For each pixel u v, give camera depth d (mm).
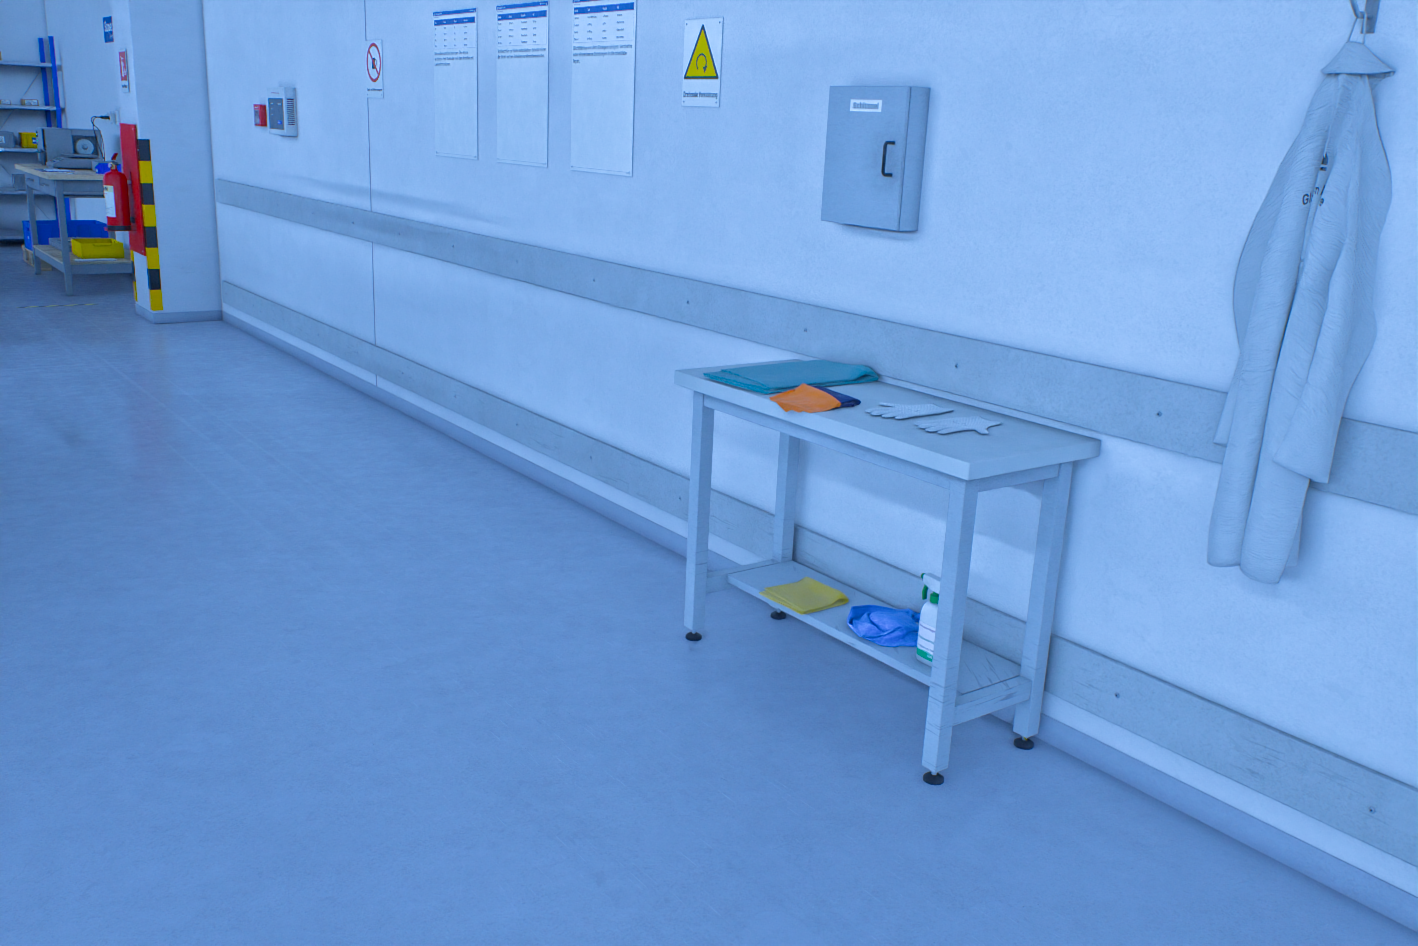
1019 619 3141
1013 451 2726
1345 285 2282
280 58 7004
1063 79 2833
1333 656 2495
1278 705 2606
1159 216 2681
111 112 10279
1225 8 2501
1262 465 2412
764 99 3683
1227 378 2603
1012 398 3048
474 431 5590
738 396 3229
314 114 6688
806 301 3649
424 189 5684
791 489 3718
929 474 2773
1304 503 2503
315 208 6806
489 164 5140
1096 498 2909
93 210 11661
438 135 5484
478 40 5077
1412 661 2371
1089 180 2812
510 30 4845
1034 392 2991
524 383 5142
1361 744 2472
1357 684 2463
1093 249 2827
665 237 4187
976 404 3170
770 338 3774
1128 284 2765
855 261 3460
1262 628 2612
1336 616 2480
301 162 6948
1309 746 2542
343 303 6706
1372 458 2362
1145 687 2844
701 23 3872
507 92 4929
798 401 3079
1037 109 2901
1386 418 2351
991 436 2854
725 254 3933
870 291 3428
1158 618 2815
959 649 2815
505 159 5015
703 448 3475
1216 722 2707
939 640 2808
